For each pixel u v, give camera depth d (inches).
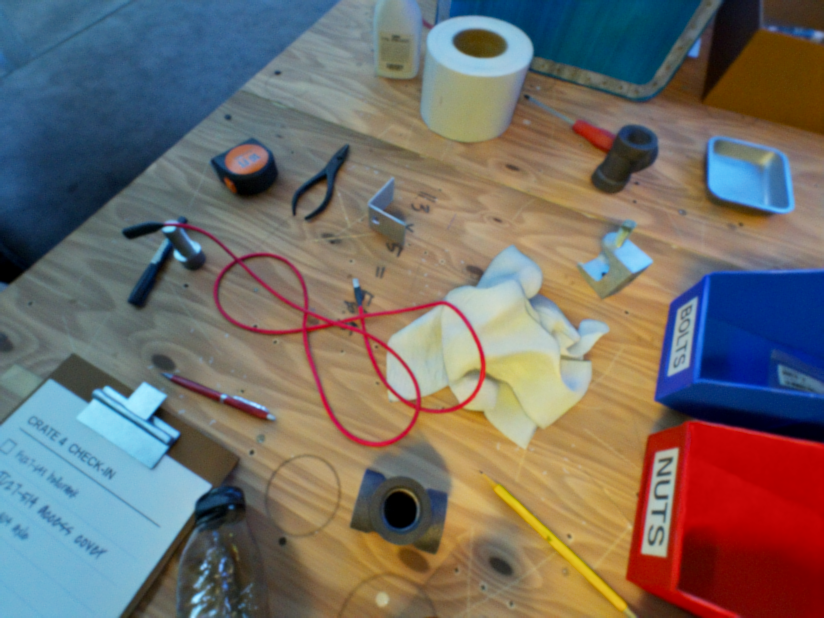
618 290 18.57
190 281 18.58
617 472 15.00
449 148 23.64
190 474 14.20
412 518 13.75
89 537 13.19
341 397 16.11
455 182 22.26
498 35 22.14
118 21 78.77
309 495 14.31
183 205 20.86
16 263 45.12
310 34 29.30
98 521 13.42
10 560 12.84
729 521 14.18
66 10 80.03
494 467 14.96
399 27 23.98
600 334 16.92
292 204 20.67
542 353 15.06
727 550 13.74
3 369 16.26
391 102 25.64
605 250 17.78
